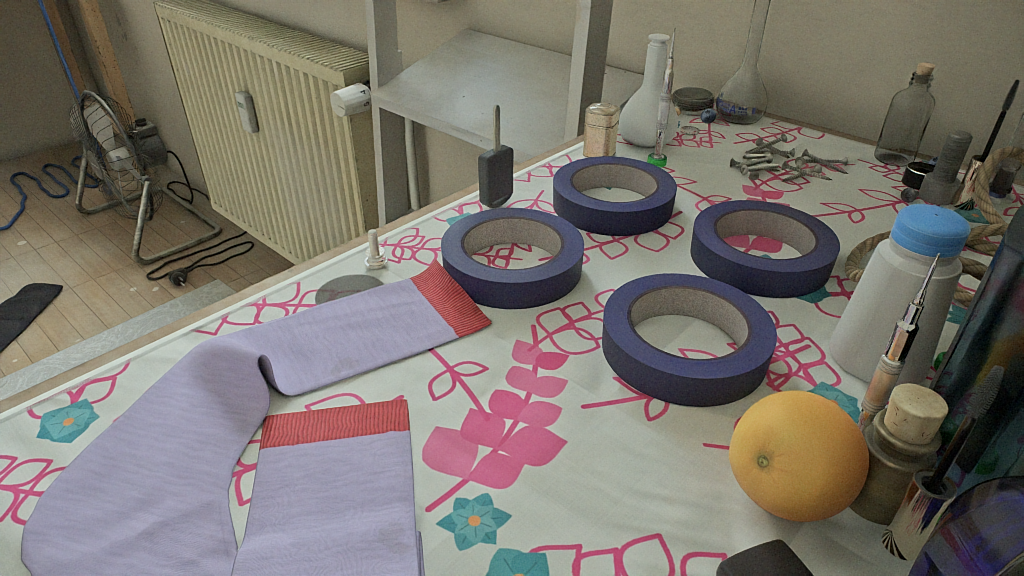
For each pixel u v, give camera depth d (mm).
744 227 584
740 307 461
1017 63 666
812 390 431
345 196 1446
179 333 477
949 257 389
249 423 402
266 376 420
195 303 1847
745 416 343
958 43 693
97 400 421
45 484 368
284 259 2031
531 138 902
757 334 437
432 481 371
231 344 423
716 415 413
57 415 410
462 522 350
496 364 450
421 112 999
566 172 633
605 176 656
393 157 1154
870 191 660
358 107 1215
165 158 2096
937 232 382
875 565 331
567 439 396
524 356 457
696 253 544
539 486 369
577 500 361
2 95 2512
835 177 685
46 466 378
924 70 658
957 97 713
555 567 329
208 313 497
